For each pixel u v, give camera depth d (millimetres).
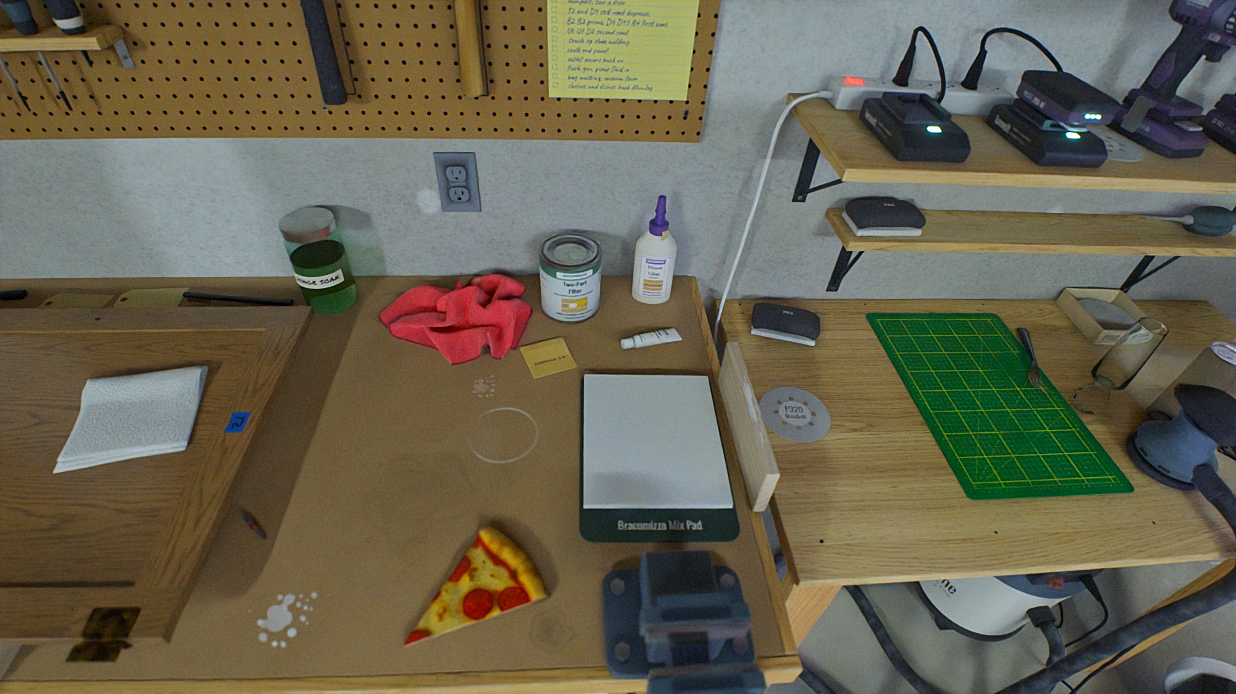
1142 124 876
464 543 758
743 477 847
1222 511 866
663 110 942
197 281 1117
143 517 702
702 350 1043
